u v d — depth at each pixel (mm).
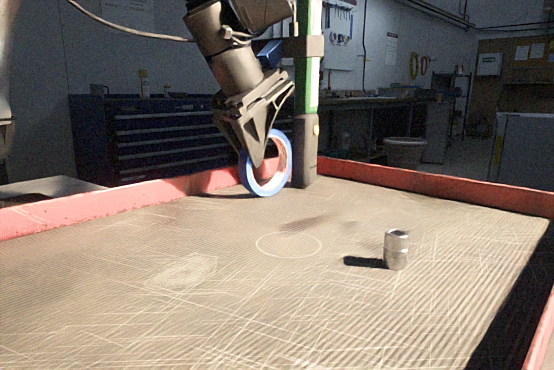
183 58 3060
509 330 246
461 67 7349
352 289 295
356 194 563
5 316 255
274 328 246
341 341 234
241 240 388
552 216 463
